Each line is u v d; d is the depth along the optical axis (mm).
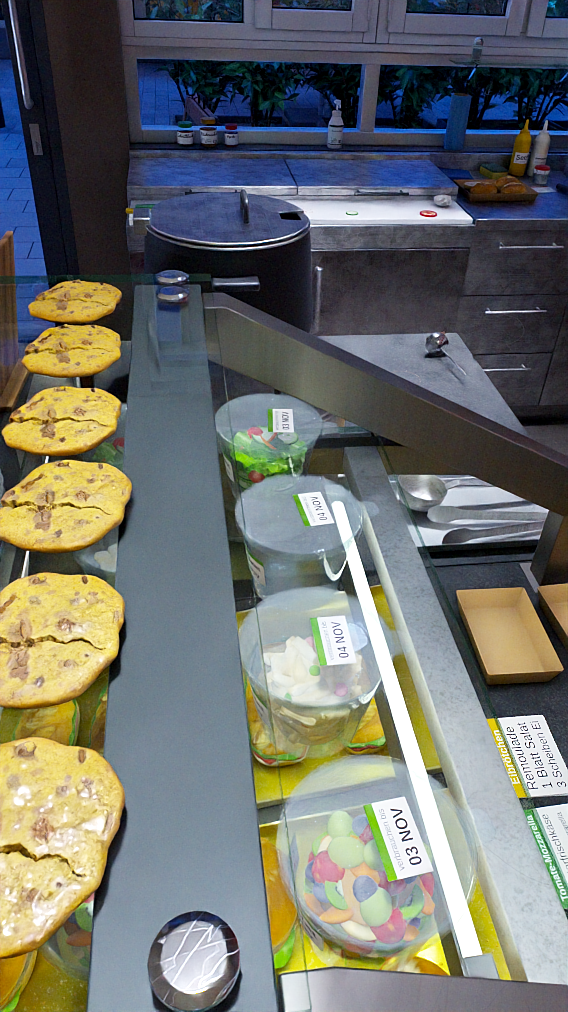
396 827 426
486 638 1020
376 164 2938
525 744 887
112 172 2942
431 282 2714
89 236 3081
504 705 934
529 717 918
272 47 2825
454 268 2692
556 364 3031
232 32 2779
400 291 2719
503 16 2869
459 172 3039
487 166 3029
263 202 1419
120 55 2703
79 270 3162
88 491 479
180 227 1288
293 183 2681
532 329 2916
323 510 652
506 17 2851
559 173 3125
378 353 1685
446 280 2717
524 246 2657
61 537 445
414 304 2759
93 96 2772
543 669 980
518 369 2971
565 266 2770
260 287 1287
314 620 549
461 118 2996
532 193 2762
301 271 1337
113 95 2779
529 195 2767
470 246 2649
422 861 411
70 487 483
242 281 1244
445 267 2685
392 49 2883
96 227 3063
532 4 2838
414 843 419
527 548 1173
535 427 3243
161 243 1278
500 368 3007
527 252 2715
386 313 2766
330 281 2660
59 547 440
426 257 2653
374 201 2707
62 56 2682
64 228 3049
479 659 972
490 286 2779
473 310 2831
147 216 1312
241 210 1375
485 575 1121
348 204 2666
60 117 2800
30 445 520
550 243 2706
